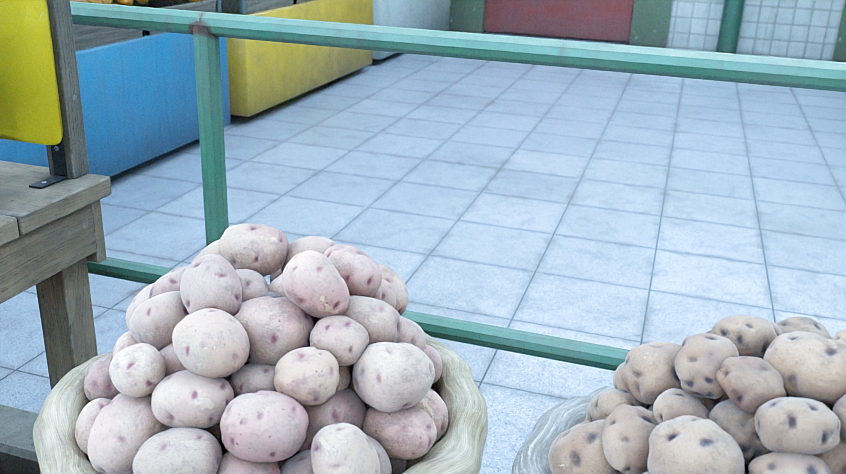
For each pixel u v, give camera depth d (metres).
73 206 1.290
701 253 3.213
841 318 2.728
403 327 1.001
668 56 1.130
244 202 3.578
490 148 4.519
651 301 2.799
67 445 0.932
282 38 1.297
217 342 0.848
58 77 1.284
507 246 3.212
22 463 1.748
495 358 2.408
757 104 5.828
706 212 3.661
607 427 0.838
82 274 1.380
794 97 6.103
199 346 0.846
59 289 1.348
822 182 4.141
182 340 0.858
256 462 0.841
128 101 3.681
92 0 3.523
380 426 0.907
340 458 0.812
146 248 3.074
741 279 2.995
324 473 0.812
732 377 0.783
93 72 3.436
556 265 3.056
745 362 0.789
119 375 0.863
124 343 0.960
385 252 3.116
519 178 4.032
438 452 0.934
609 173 4.160
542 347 1.337
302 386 0.854
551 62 1.182
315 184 3.839
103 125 3.544
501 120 5.128
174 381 0.856
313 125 4.855
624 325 2.629
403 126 4.905
